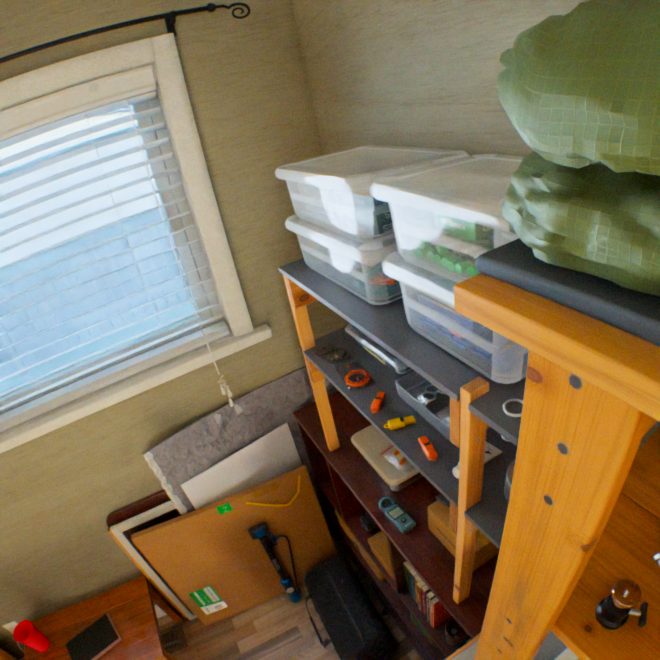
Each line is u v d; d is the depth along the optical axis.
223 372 1.379
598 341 0.173
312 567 1.728
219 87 1.033
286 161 1.210
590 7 0.145
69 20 0.783
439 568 0.909
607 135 0.139
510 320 0.212
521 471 0.272
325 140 1.193
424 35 0.684
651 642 0.280
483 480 0.666
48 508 1.230
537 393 0.233
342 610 1.424
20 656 1.377
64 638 1.239
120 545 1.380
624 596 0.289
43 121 0.850
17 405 1.145
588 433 0.204
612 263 0.170
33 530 1.226
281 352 1.459
